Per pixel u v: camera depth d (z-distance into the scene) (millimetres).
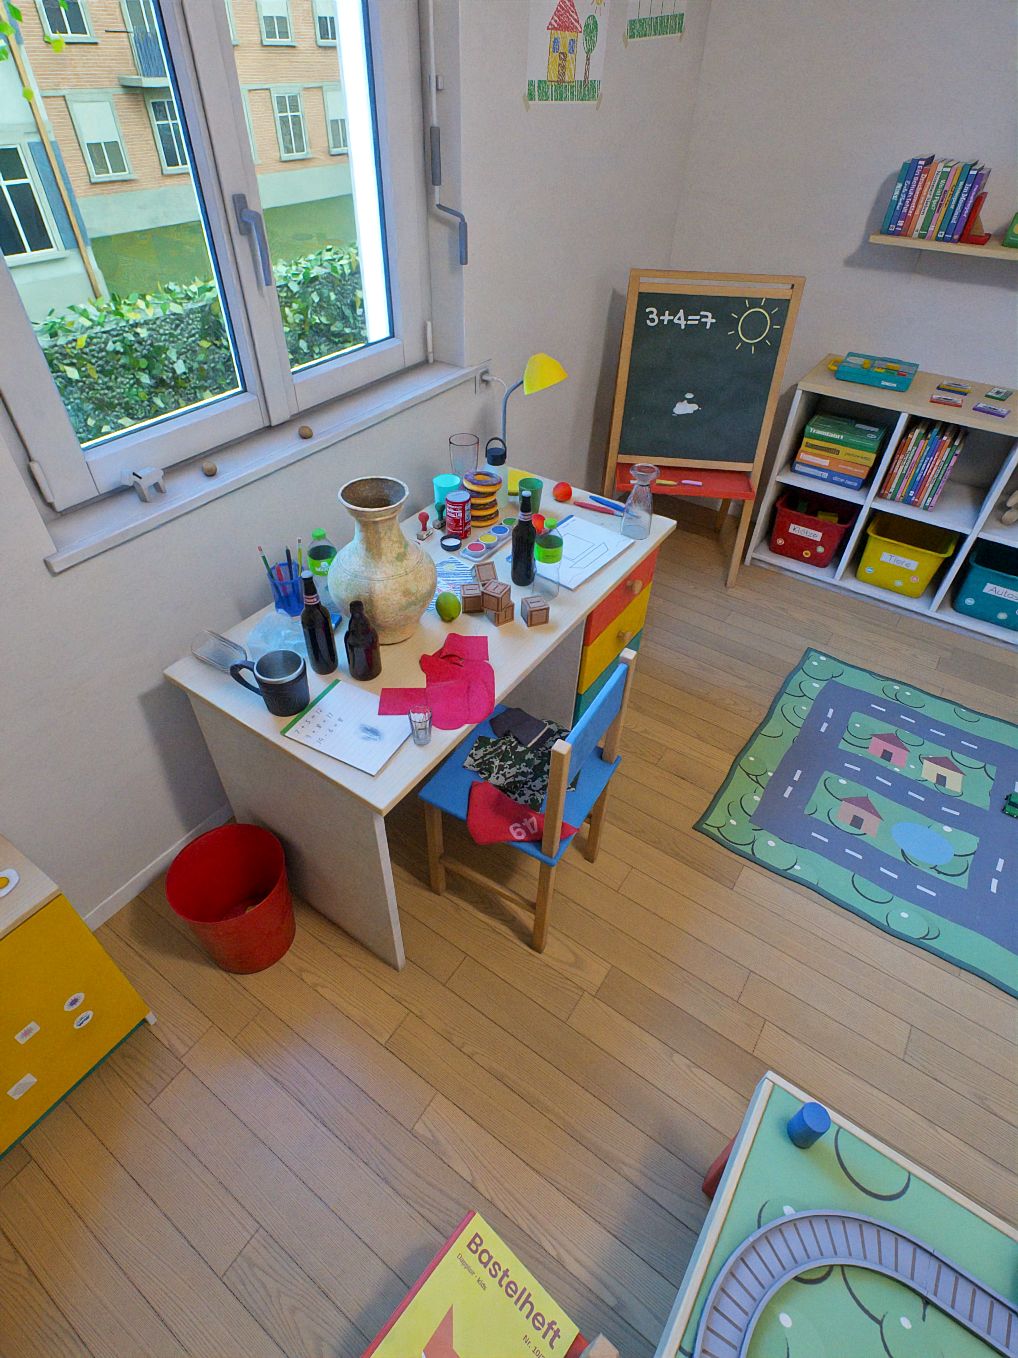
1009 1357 900
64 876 1673
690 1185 1432
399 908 1870
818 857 2007
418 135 1812
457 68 1693
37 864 1598
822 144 2510
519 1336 1053
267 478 1696
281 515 1778
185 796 1896
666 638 2739
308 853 1642
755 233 2770
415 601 1439
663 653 2671
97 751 1608
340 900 1696
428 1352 1039
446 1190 1418
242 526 1691
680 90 2536
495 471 1936
